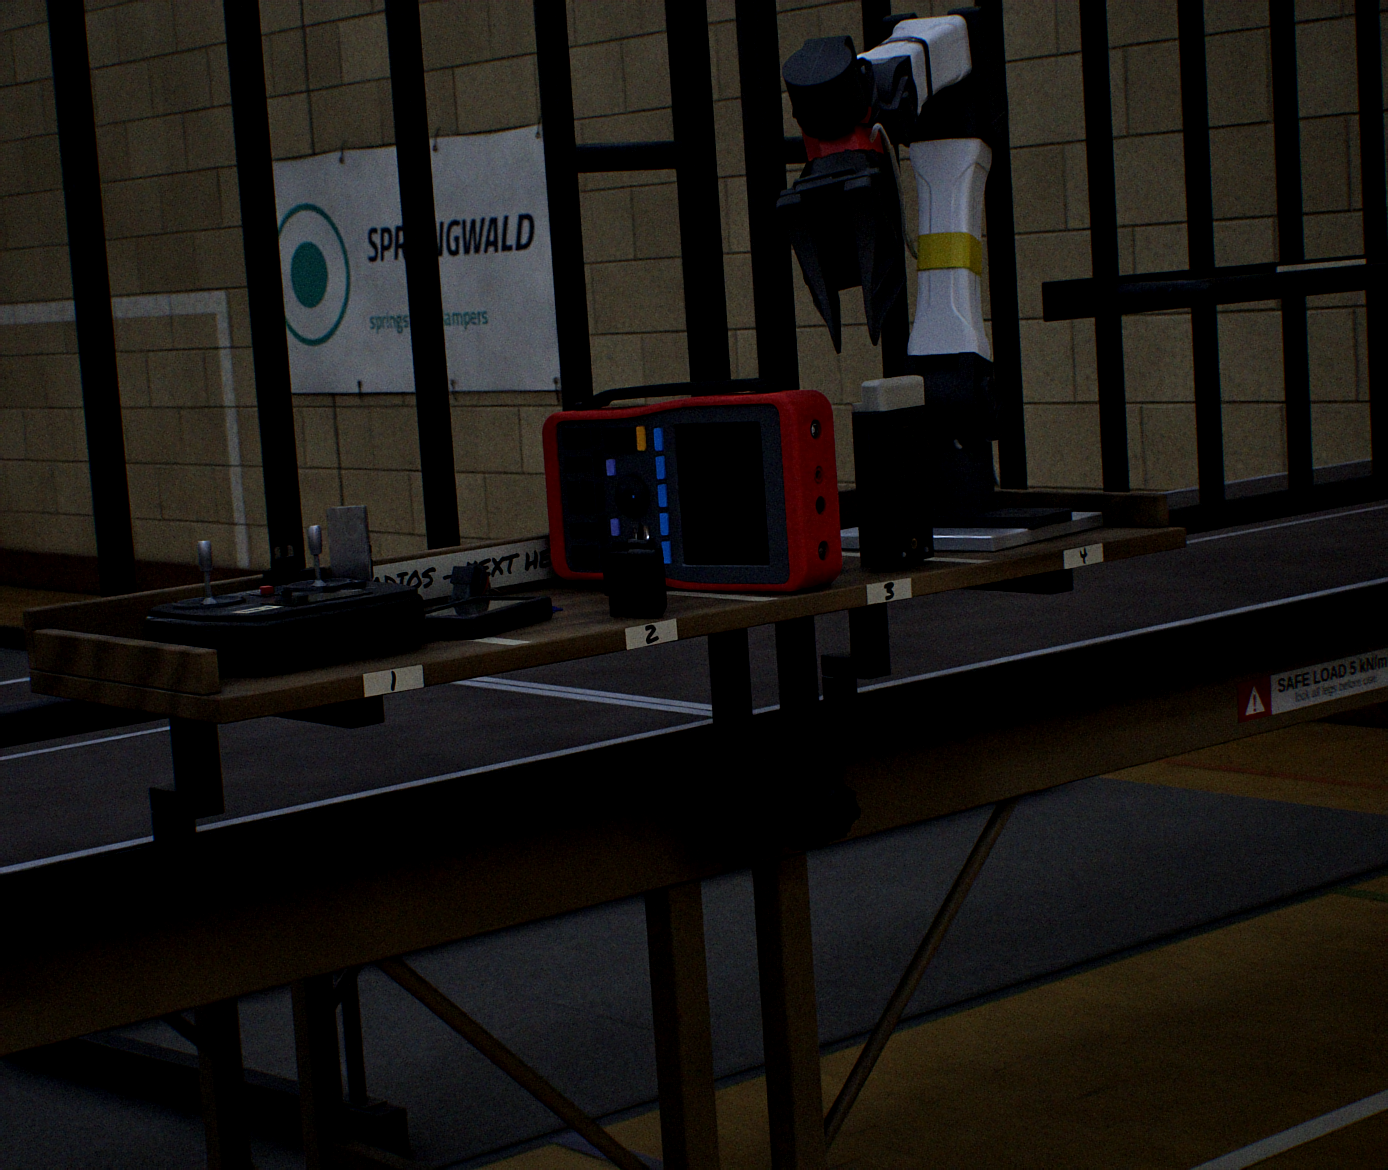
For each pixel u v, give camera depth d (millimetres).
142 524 11272
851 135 2190
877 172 2124
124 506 2135
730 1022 4478
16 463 12068
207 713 1866
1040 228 7318
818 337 8033
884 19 2468
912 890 5301
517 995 4735
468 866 2441
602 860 2539
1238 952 4710
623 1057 4323
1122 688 2945
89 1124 4166
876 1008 4501
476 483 9437
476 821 2408
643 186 8561
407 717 2742
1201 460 2979
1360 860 5293
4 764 2628
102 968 2214
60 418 11701
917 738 2751
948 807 2827
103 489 2127
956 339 2458
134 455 11250
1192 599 3203
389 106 9546
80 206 2102
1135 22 6983
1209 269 2940
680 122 2485
